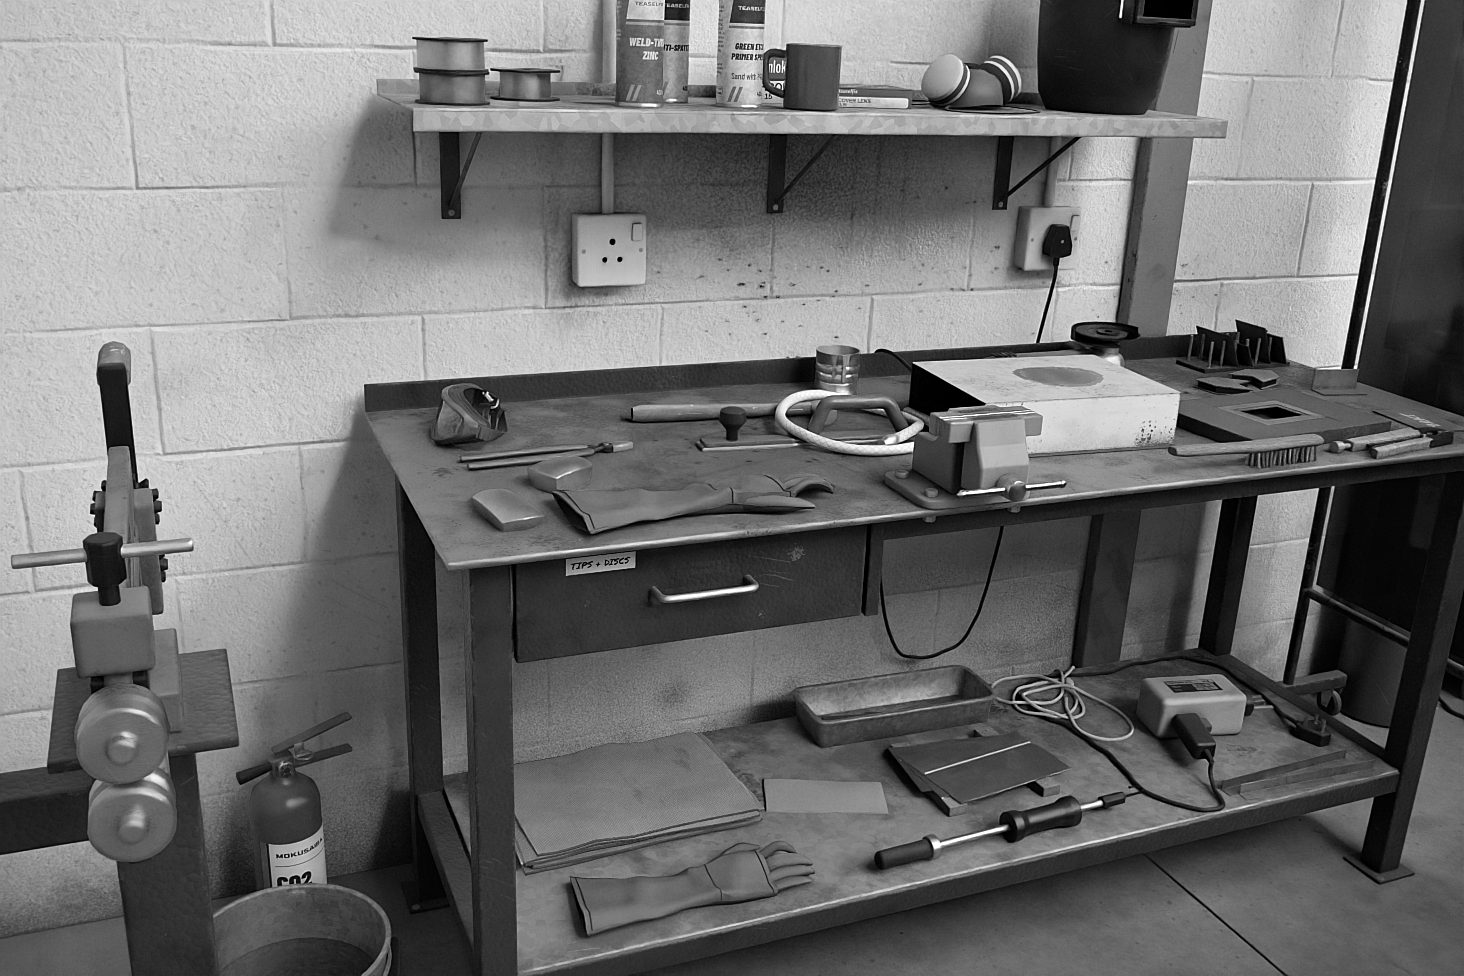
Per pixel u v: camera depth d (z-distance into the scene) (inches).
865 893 81.20
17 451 78.46
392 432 80.11
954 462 71.41
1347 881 99.26
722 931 77.58
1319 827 106.01
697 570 69.38
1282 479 83.33
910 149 94.41
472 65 71.10
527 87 76.25
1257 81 103.90
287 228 80.35
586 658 97.31
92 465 80.27
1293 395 93.43
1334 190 110.27
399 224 82.76
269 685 88.85
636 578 68.17
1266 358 104.71
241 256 79.83
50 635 82.43
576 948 75.34
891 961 88.95
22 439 78.36
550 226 86.36
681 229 89.80
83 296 77.22
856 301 96.63
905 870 83.57
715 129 74.84
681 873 81.12
